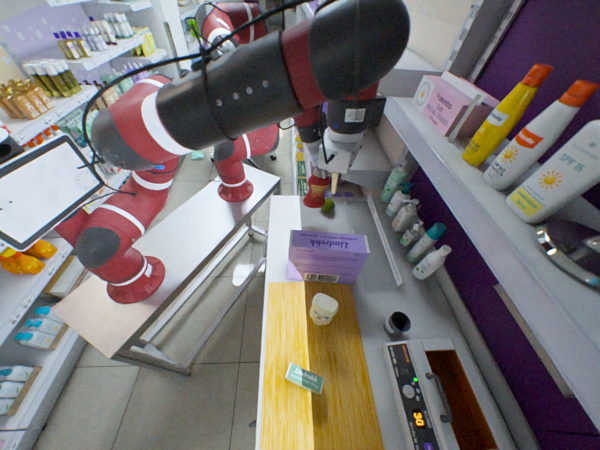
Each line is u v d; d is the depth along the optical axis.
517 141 0.362
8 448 0.938
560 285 0.283
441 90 0.547
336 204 1.037
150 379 1.272
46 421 1.127
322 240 0.641
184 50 2.588
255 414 1.203
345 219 0.977
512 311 0.541
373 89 0.347
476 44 0.643
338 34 0.208
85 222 0.581
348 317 0.696
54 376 1.131
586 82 0.288
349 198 1.070
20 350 1.164
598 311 0.262
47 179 0.500
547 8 0.481
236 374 1.315
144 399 1.212
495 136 0.409
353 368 0.606
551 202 0.321
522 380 0.526
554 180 0.314
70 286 1.254
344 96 0.257
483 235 0.362
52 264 1.198
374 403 0.559
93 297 0.811
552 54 0.473
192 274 0.919
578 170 0.289
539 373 0.492
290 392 0.563
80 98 1.350
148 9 2.094
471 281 0.675
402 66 0.722
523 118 0.531
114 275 0.704
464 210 0.401
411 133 0.572
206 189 1.235
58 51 1.488
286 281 0.766
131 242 0.642
